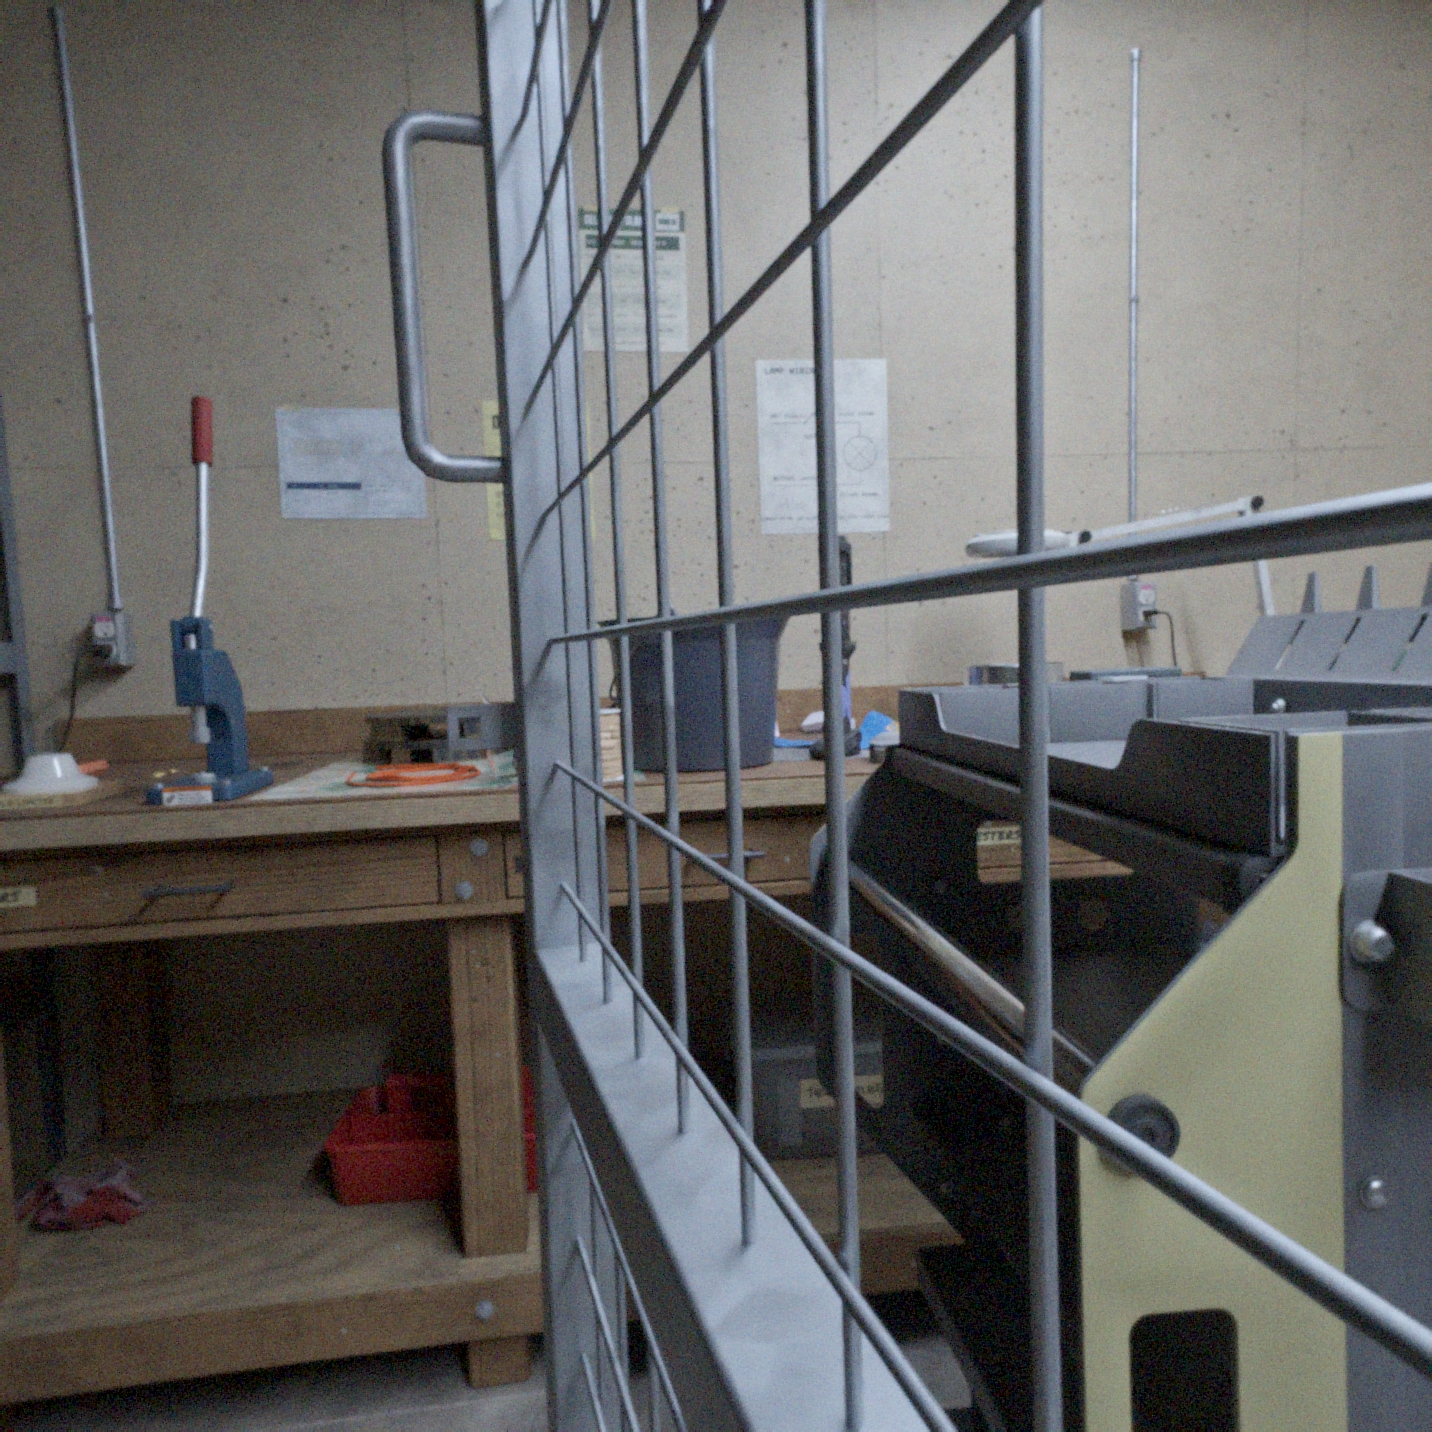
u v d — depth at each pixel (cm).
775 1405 16.2
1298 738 48.5
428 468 40.3
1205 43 221.0
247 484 204.0
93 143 196.7
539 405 40.4
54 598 201.3
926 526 221.1
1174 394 225.6
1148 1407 76.8
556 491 40.8
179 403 201.6
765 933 223.1
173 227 199.3
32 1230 165.2
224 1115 202.9
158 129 197.9
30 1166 203.3
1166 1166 8.2
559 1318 42.9
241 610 205.5
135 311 199.5
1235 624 231.1
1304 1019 49.5
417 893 143.1
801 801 143.7
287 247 201.9
